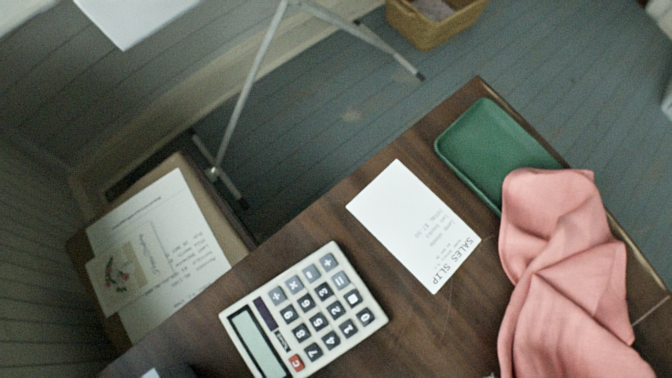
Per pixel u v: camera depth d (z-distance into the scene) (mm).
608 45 1502
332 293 372
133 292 553
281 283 378
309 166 1246
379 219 417
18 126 783
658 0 1514
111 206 606
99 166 1117
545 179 404
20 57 660
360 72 1384
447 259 401
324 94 1346
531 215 414
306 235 410
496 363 361
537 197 417
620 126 1333
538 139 456
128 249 578
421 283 392
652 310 374
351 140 1281
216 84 1250
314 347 353
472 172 434
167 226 595
